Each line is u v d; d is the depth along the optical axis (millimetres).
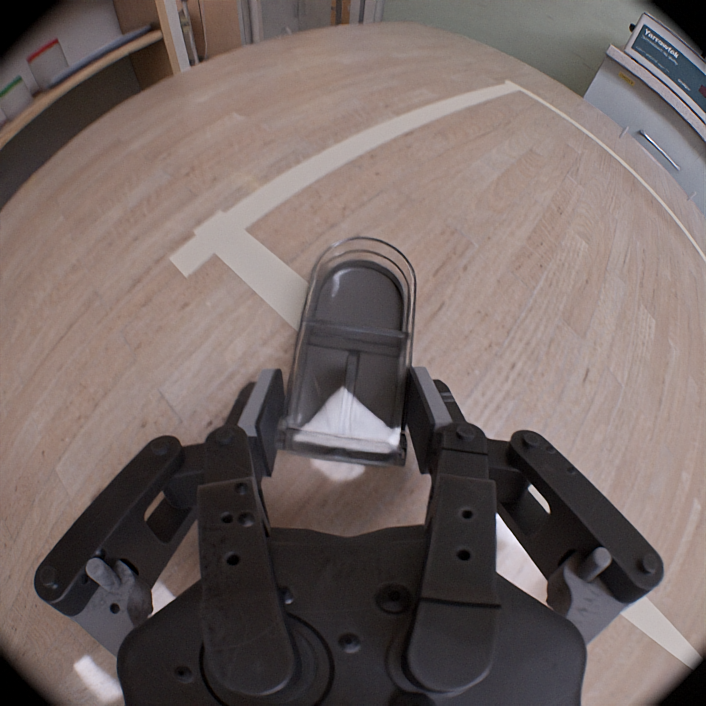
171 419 125
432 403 93
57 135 409
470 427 78
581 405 140
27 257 150
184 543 107
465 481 57
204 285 148
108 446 117
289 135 194
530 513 71
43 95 216
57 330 133
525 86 305
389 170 184
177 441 73
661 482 126
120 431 120
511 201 186
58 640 64
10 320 131
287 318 144
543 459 66
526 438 72
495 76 300
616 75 293
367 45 302
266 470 91
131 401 126
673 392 148
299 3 1303
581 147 247
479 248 167
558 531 54
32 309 136
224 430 76
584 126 283
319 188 174
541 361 147
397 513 120
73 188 176
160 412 125
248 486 55
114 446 117
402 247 162
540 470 63
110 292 143
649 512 119
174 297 145
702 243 244
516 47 671
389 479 124
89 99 412
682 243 222
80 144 205
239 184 173
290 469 123
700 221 277
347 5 1831
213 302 145
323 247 159
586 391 143
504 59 366
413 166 188
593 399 142
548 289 163
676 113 236
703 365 161
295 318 144
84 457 113
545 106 281
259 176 176
